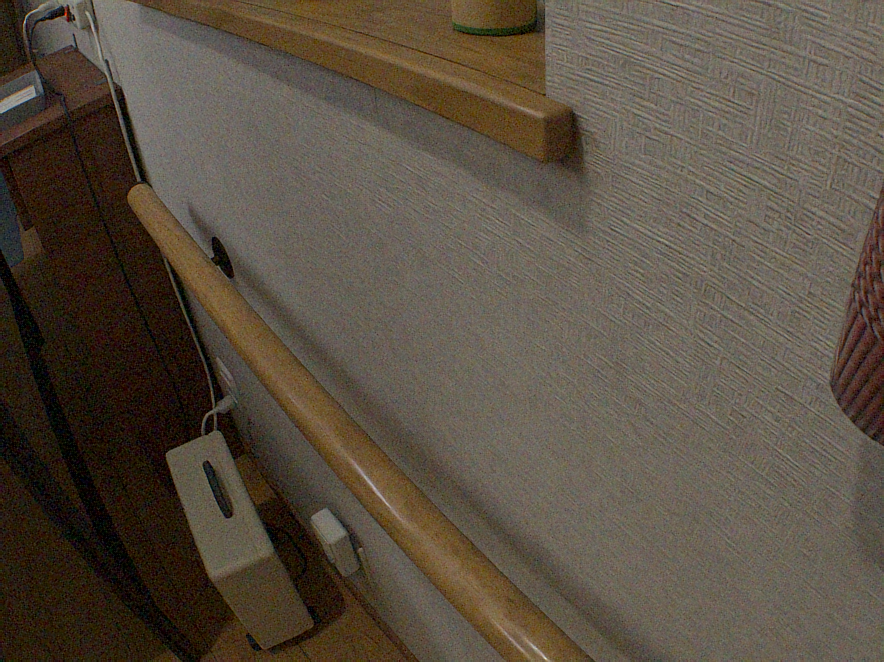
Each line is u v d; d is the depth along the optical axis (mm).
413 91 267
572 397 311
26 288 2028
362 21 317
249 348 525
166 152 787
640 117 200
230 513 975
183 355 1228
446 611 709
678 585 308
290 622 1071
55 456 1474
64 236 948
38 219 901
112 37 802
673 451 267
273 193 514
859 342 124
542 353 314
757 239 186
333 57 305
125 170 964
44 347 1785
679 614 320
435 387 433
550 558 417
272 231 560
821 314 178
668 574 312
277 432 1010
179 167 758
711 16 159
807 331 185
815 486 207
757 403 216
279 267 591
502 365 350
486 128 242
